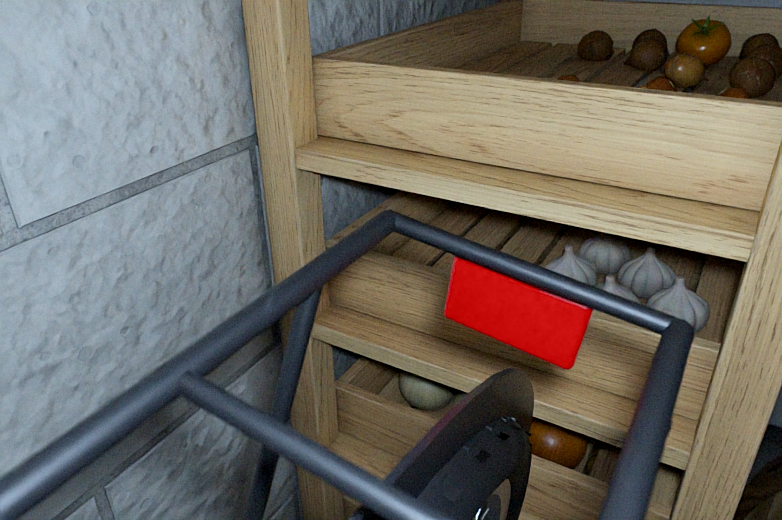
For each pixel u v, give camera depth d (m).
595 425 0.509
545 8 0.925
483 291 0.260
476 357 0.583
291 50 0.515
